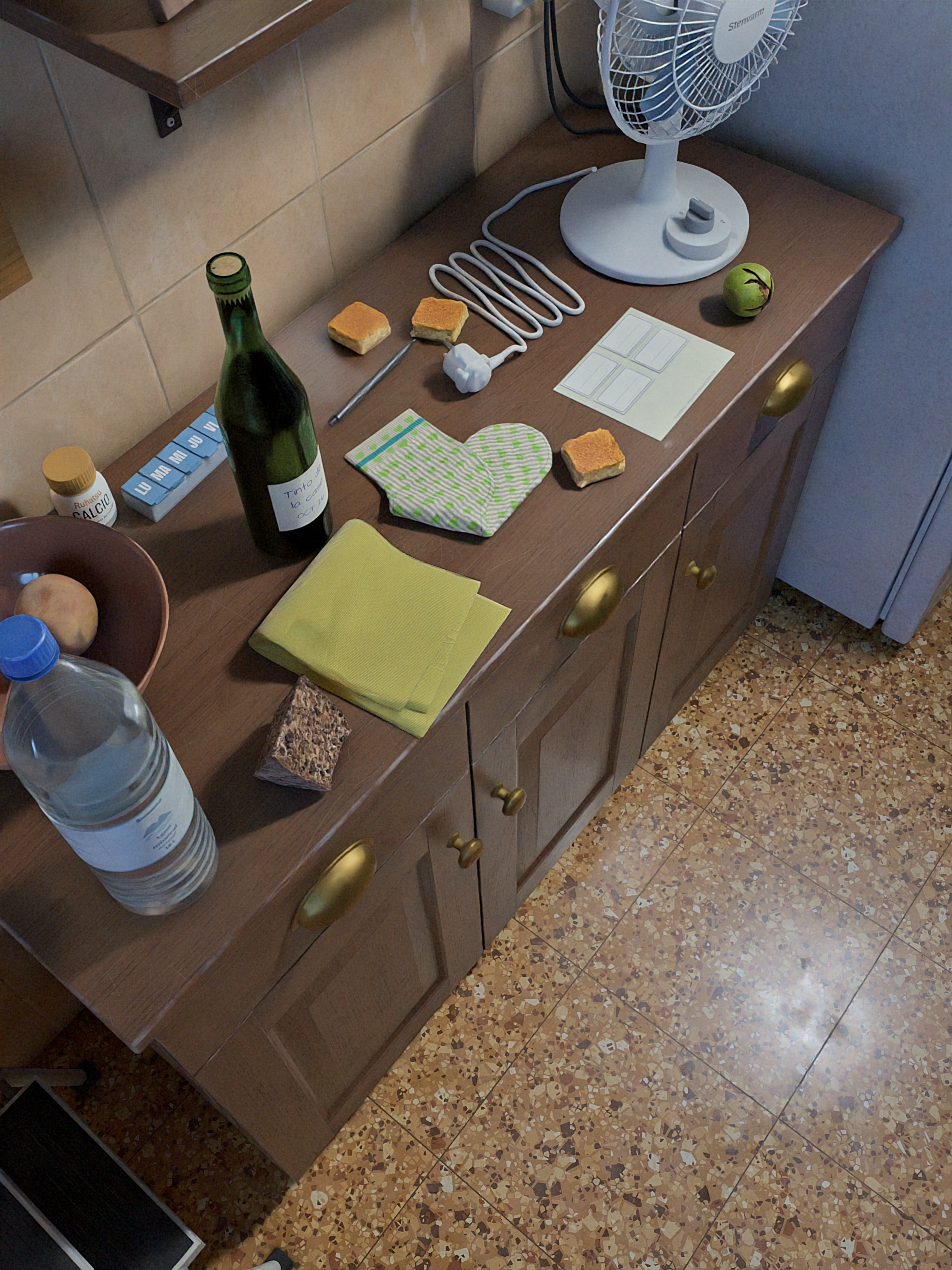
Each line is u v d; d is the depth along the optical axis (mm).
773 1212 1515
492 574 1035
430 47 1200
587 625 1125
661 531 1226
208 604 1026
